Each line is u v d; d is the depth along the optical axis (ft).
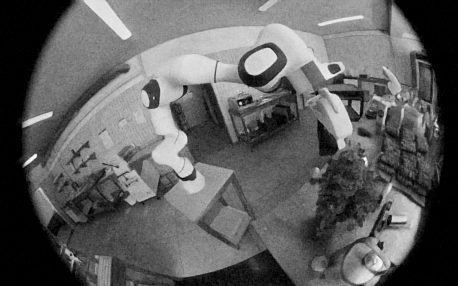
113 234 3.349
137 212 5.213
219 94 7.971
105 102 4.906
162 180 6.578
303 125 8.637
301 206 1.403
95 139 5.103
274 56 0.621
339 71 0.501
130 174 4.982
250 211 3.464
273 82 0.773
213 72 1.119
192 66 0.953
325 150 5.503
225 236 2.999
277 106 9.157
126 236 3.444
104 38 1.732
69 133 3.430
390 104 1.647
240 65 0.752
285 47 0.597
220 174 2.652
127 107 5.802
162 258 2.639
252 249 2.782
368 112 2.380
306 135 7.378
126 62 4.758
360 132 2.016
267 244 1.094
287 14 5.001
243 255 2.650
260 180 5.543
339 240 0.689
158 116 1.561
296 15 5.017
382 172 0.936
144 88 1.087
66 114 2.625
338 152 1.925
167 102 1.389
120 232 3.622
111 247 2.407
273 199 4.369
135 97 5.858
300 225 1.158
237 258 2.588
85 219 3.374
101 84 3.884
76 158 4.229
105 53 2.601
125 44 3.198
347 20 3.508
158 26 3.465
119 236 3.330
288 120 8.577
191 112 17.866
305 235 1.002
